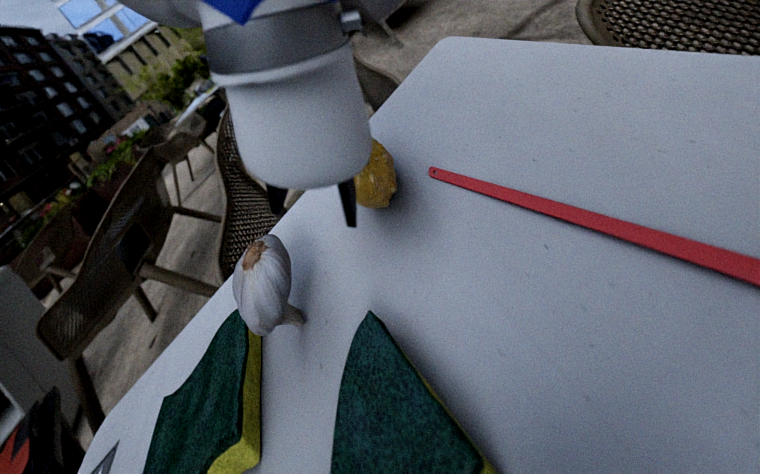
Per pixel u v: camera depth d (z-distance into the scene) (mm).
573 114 166
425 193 191
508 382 105
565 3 996
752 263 89
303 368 157
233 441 137
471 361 116
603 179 133
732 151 112
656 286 100
